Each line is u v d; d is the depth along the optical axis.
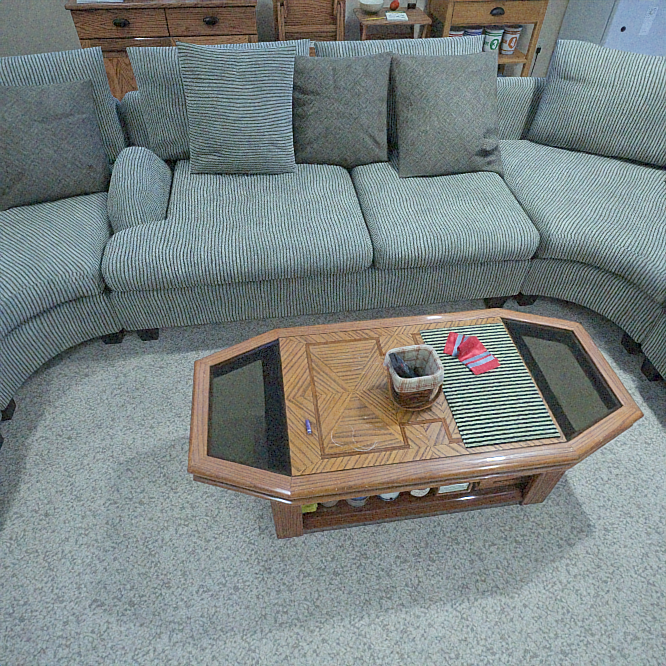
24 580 1.462
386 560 1.515
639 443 1.814
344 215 1.979
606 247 1.925
